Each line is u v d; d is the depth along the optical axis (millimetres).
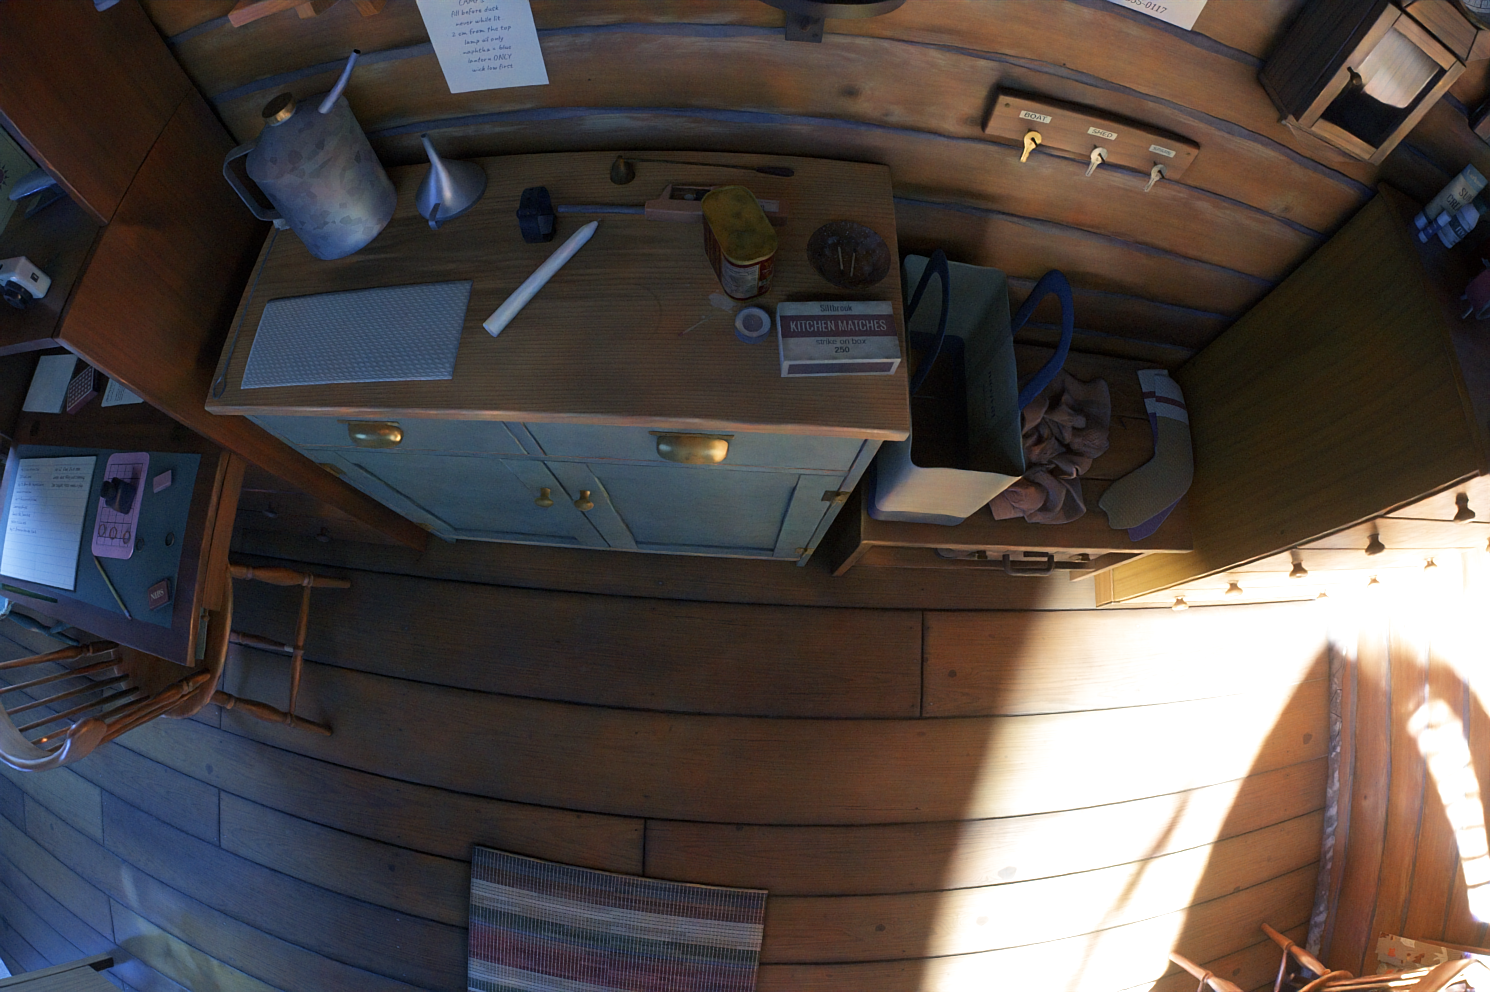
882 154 779
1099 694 1426
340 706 1370
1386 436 620
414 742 1357
